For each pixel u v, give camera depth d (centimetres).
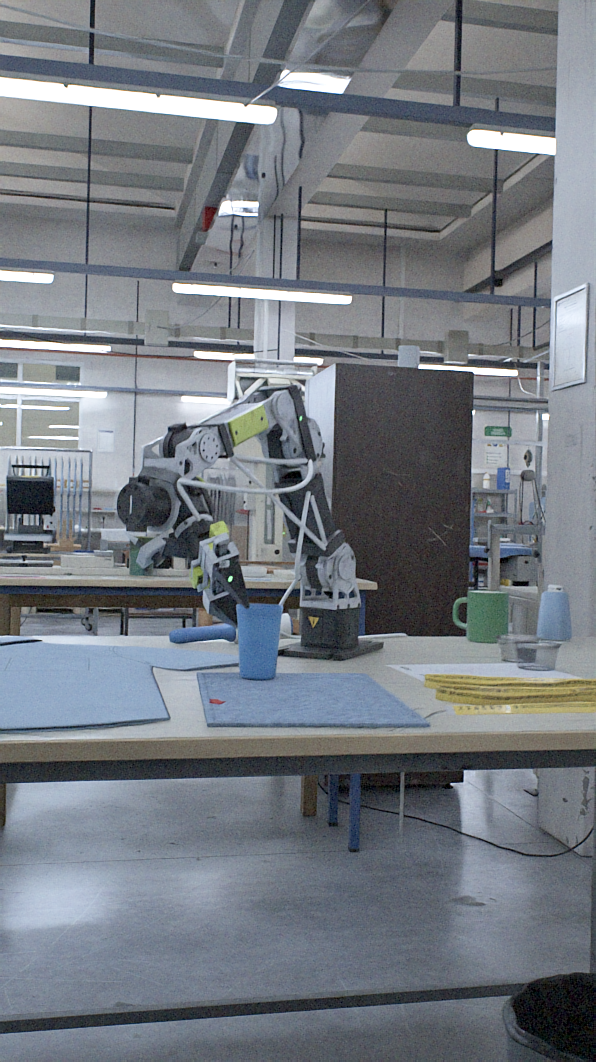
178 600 365.8
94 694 126.2
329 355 1253.6
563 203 359.4
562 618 198.6
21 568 329.5
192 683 139.0
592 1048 160.7
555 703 124.5
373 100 504.1
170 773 107.5
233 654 169.9
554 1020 159.7
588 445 337.2
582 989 162.3
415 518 411.2
